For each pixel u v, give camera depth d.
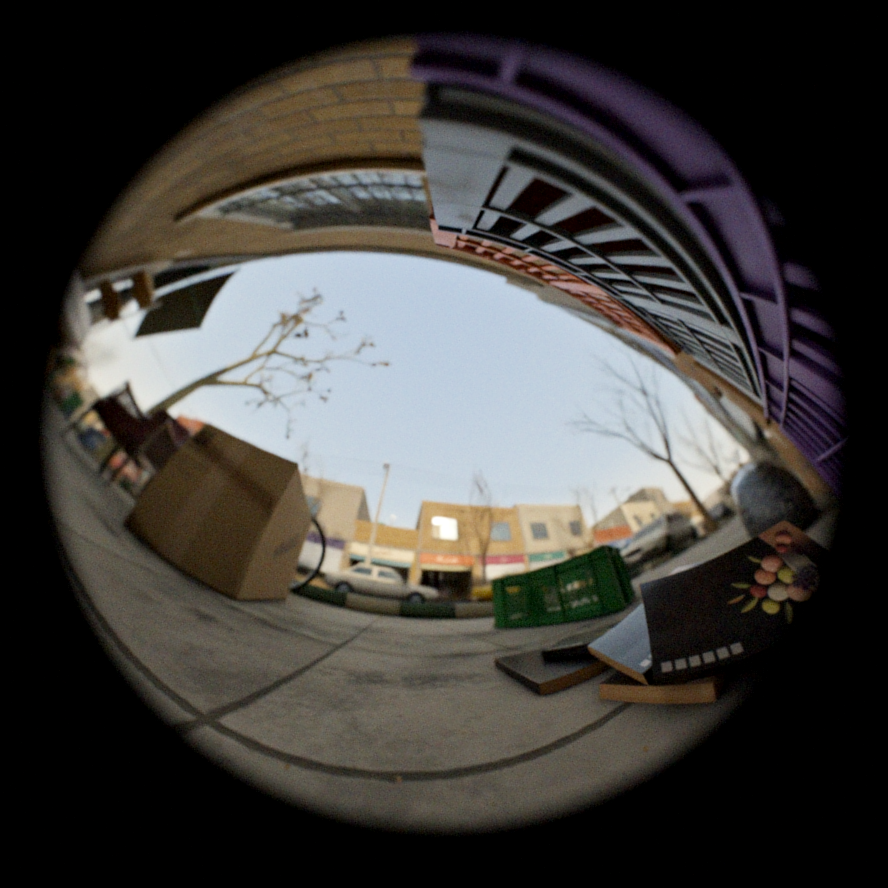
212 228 0.451
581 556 0.586
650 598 0.094
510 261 0.287
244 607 0.253
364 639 0.358
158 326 1.282
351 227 1.153
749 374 0.071
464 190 0.069
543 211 0.076
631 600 0.447
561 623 0.483
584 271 0.154
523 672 0.141
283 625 0.261
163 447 0.710
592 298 0.268
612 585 0.432
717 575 0.055
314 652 0.180
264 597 0.425
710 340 0.097
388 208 1.047
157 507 0.231
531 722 0.055
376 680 0.140
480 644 0.381
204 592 0.188
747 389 0.096
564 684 0.097
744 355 0.060
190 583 0.179
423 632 0.603
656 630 0.064
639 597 0.433
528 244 0.145
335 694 0.087
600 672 0.097
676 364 0.461
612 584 0.434
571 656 0.151
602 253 0.097
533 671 0.137
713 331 0.074
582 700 0.063
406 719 0.069
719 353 0.101
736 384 0.117
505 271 2.413
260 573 0.407
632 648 0.077
